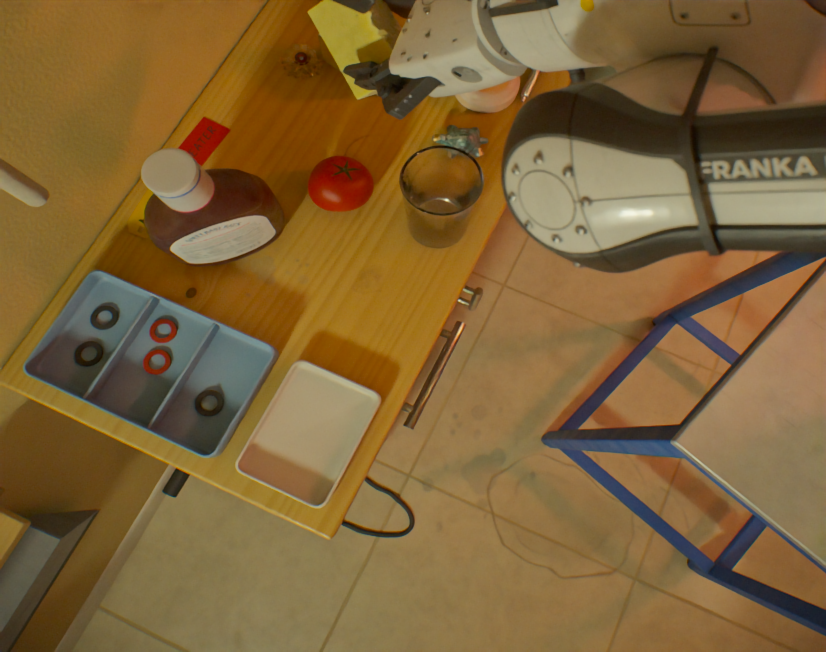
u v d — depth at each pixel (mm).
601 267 371
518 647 1442
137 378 758
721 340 1533
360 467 732
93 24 652
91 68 678
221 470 730
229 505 1530
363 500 1536
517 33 459
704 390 1622
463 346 1653
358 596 1472
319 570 1488
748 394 770
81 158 728
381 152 857
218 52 883
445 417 1597
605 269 373
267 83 889
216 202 658
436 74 535
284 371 765
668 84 371
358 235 820
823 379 776
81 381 756
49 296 791
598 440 1067
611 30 416
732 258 1732
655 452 854
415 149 858
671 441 762
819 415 763
